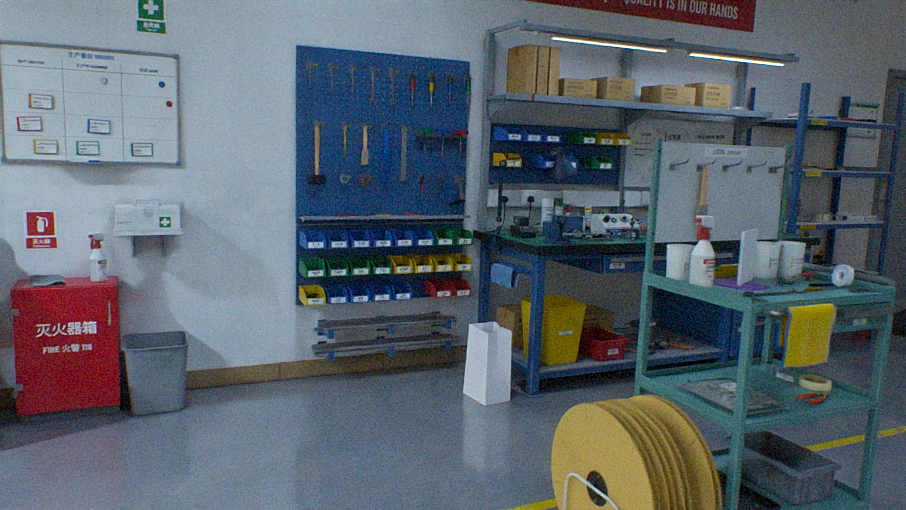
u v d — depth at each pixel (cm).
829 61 521.8
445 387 377.7
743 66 479.8
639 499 188.5
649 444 192.3
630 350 410.7
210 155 349.5
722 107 450.4
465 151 405.3
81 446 289.8
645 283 229.4
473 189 413.4
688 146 229.1
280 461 282.2
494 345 352.7
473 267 421.0
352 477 270.6
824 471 222.5
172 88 337.1
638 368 233.9
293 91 362.0
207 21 340.1
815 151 529.3
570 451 218.2
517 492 263.1
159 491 254.6
